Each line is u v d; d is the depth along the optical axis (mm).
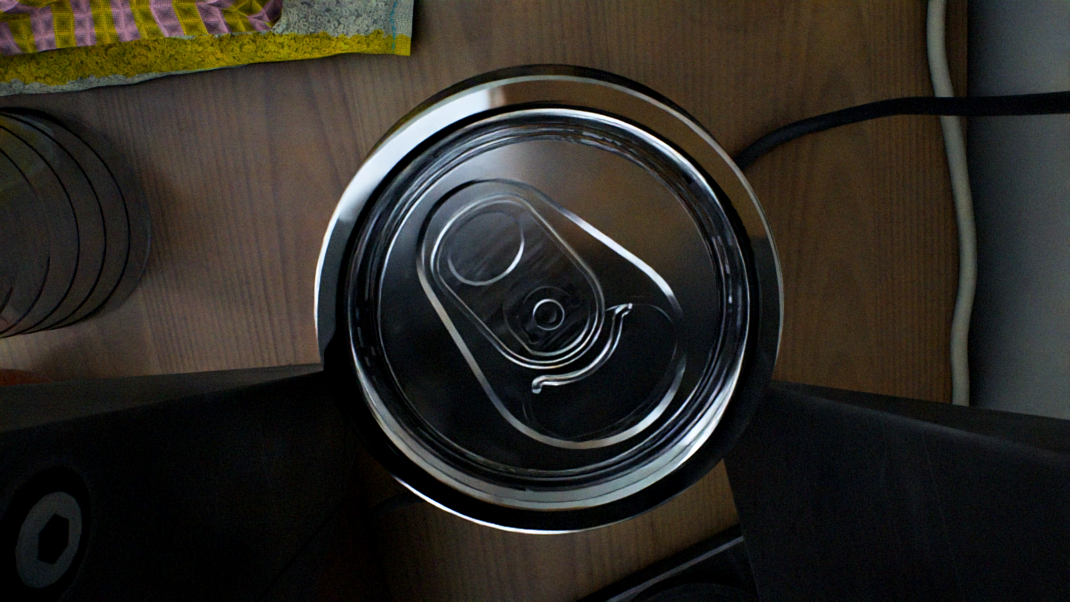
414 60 248
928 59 246
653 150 89
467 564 289
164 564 56
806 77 249
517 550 288
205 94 250
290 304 266
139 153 254
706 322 95
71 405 51
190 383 71
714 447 94
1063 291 242
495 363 97
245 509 72
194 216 259
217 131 253
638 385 97
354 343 92
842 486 75
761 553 99
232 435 68
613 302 95
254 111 251
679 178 91
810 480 83
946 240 262
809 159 255
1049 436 53
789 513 89
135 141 253
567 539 287
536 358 95
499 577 290
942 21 240
